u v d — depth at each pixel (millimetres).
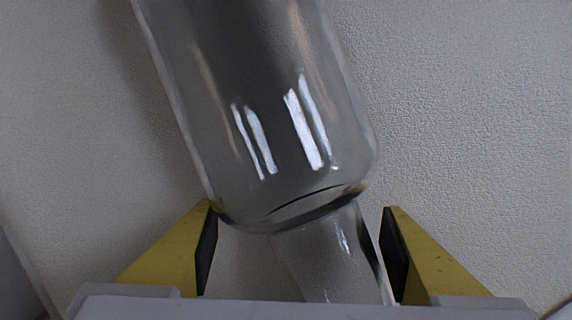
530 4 177
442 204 181
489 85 179
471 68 178
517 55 178
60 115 182
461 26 177
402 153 180
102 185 183
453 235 182
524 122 179
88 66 180
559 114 179
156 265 122
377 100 179
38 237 186
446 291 116
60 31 179
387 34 178
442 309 88
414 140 180
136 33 179
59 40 180
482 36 177
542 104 179
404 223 149
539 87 179
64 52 180
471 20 177
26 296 269
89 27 179
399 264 136
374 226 182
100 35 179
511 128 180
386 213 156
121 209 184
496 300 108
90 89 181
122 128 181
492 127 180
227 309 86
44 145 183
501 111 179
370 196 181
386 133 180
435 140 180
